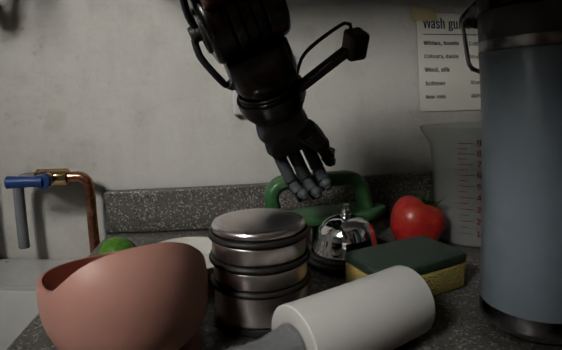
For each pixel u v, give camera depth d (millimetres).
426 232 420
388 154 596
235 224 308
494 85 261
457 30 595
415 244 372
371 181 577
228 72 365
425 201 441
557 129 230
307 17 589
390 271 274
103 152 583
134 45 582
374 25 592
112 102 582
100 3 580
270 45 352
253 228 297
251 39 333
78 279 229
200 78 586
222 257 301
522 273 242
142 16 582
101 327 223
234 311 296
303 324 224
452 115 598
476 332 266
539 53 234
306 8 589
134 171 585
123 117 583
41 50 578
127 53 582
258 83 350
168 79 584
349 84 592
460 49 595
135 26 582
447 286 329
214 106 587
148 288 233
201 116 586
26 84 578
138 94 583
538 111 235
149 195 568
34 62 578
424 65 594
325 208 515
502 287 254
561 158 229
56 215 582
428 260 331
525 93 240
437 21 593
